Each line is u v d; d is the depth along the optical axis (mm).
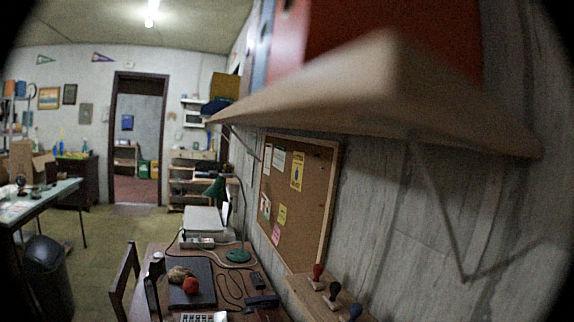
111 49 2752
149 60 3035
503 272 207
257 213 1201
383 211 433
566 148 147
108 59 2763
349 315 397
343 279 526
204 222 1342
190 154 3292
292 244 784
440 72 71
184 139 3464
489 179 244
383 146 446
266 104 172
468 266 254
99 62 2712
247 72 294
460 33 210
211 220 1390
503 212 223
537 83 178
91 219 2472
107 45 2710
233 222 1950
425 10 179
